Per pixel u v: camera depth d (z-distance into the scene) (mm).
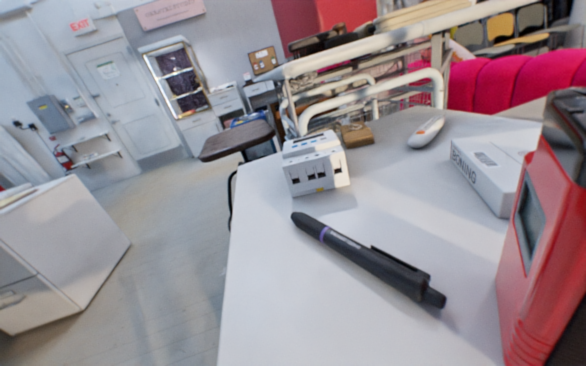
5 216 1040
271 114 1312
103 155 3537
